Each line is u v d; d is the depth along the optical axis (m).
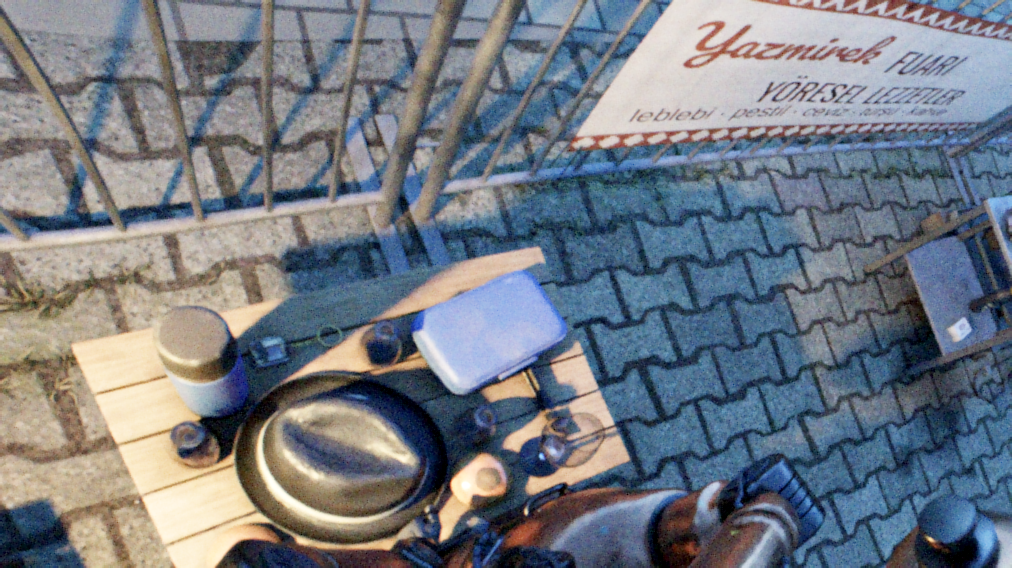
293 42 1.254
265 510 0.764
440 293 0.982
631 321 1.795
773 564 0.733
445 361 0.915
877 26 1.467
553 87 1.720
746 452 1.990
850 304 2.419
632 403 1.754
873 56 1.622
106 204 0.845
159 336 0.551
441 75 1.497
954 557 0.449
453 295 0.997
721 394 1.963
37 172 0.936
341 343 0.869
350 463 0.780
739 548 0.705
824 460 2.208
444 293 0.987
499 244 1.558
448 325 0.924
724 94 1.492
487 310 0.969
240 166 1.163
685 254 1.954
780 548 0.757
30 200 0.926
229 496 0.741
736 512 0.786
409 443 0.830
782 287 2.208
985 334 2.633
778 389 2.119
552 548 0.806
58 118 0.677
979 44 1.805
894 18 1.458
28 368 0.893
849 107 1.903
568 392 1.113
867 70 1.692
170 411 0.706
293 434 0.735
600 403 1.152
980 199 3.189
